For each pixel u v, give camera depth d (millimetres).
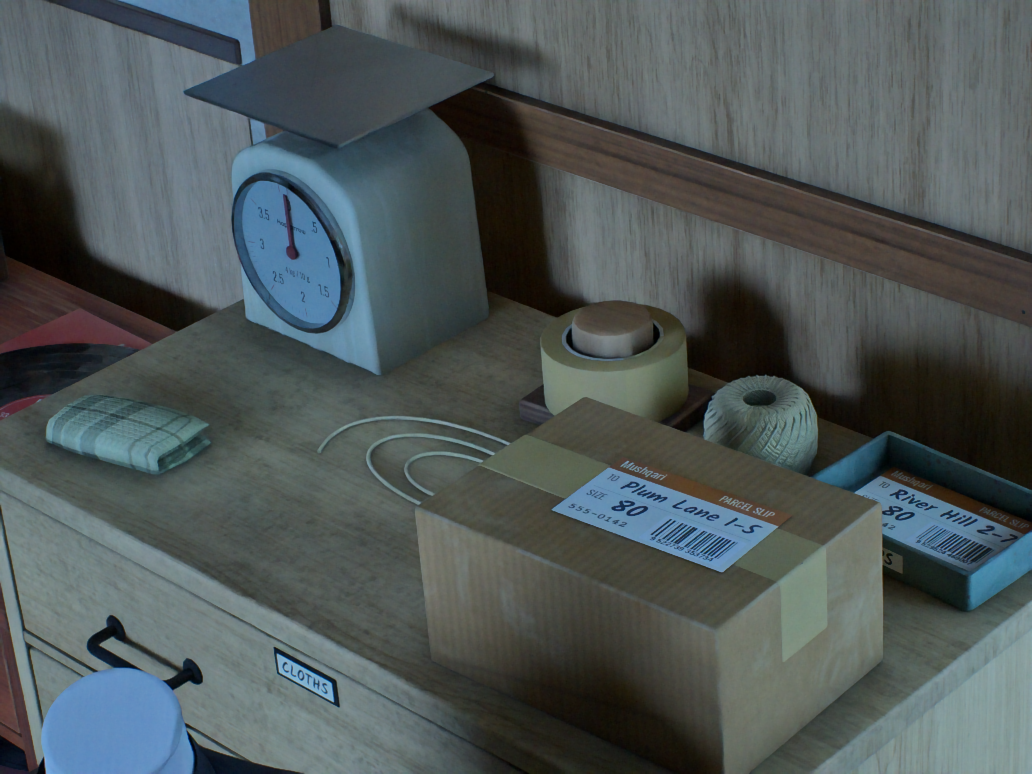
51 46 2637
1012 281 1824
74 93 2642
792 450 1847
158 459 1943
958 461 1828
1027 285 1815
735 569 1570
